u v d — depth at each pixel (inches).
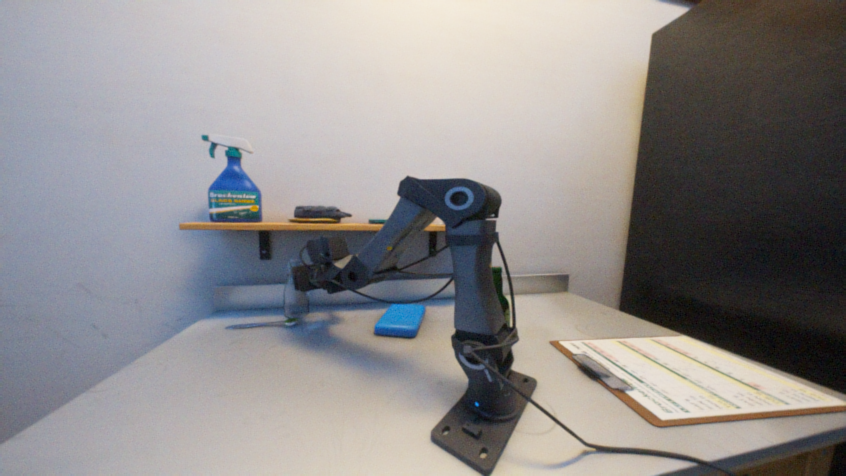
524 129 33.19
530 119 33.21
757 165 23.90
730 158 25.67
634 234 34.79
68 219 24.33
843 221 19.59
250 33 25.71
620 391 15.20
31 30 22.30
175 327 27.28
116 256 25.46
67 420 12.57
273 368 17.10
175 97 25.01
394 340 21.25
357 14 27.56
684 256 29.34
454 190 12.29
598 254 37.98
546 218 35.40
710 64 27.18
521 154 33.50
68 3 22.61
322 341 20.89
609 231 37.93
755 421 13.19
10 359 24.61
